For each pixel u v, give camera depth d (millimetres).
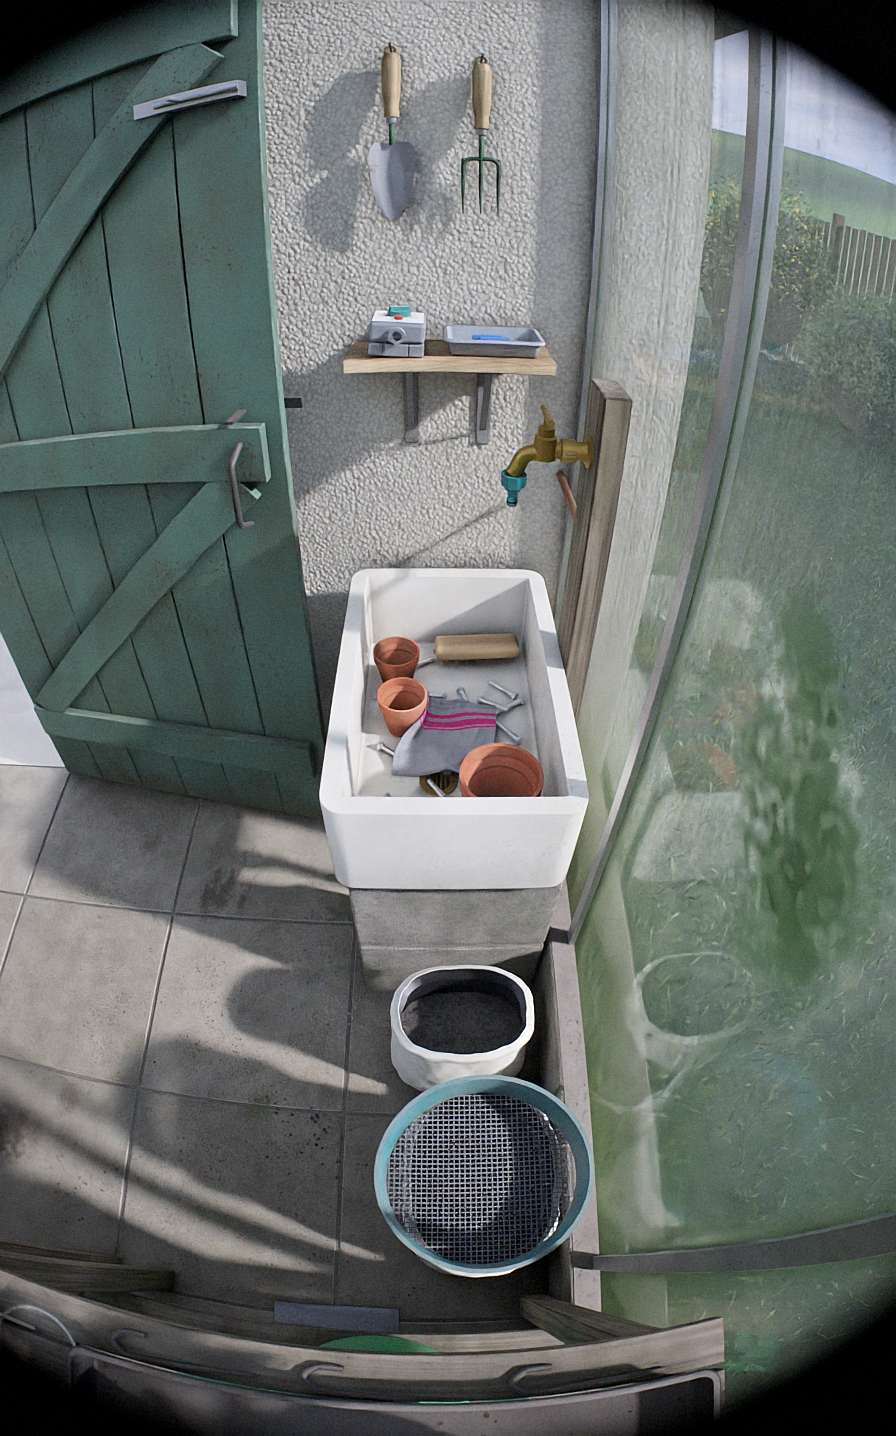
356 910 1138
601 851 1015
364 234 905
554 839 956
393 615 1388
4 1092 1131
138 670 1443
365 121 757
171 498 1115
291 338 1036
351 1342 635
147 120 618
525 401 1120
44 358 932
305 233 899
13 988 1326
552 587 1405
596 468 868
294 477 1231
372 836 952
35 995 1321
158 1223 978
